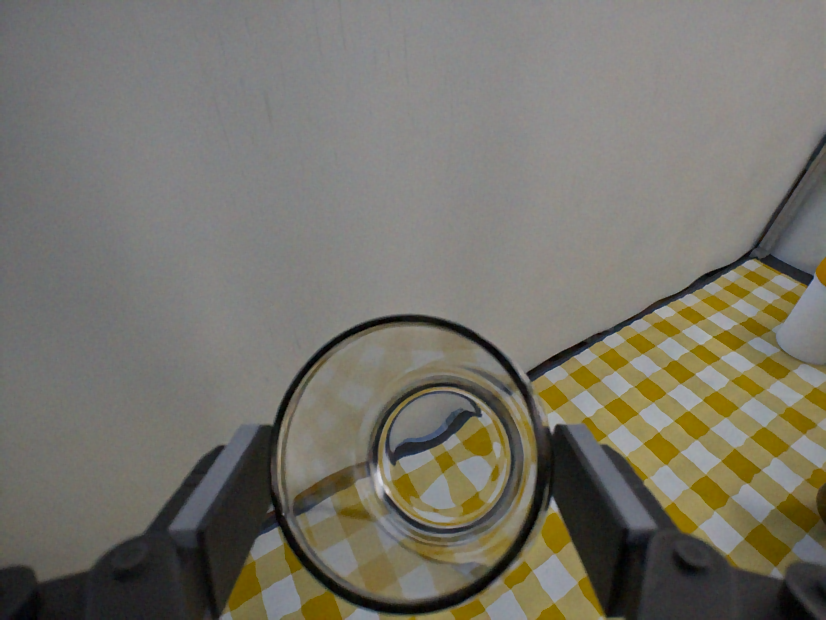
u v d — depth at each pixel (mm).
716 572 66
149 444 350
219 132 239
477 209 381
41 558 353
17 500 310
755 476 521
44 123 197
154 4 195
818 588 63
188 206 254
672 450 548
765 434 562
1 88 184
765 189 710
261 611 428
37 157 203
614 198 492
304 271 323
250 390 369
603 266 576
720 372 635
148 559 68
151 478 374
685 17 377
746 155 592
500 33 290
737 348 673
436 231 373
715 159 553
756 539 469
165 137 227
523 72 316
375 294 373
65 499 335
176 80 216
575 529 97
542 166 387
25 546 337
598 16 324
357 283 354
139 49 201
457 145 330
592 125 394
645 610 60
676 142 485
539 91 333
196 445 376
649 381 629
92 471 334
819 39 508
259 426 107
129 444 339
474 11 273
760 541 467
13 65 181
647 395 611
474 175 356
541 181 399
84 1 182
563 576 446
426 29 264
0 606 60
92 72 196
